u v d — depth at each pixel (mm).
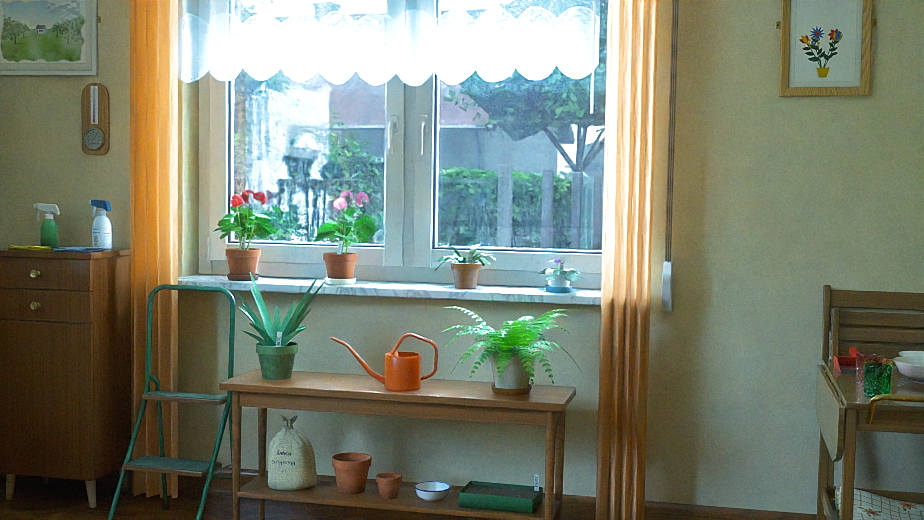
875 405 2905
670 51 4007
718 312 4025
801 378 3973
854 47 3854
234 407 3908
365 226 4334
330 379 3982
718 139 3987
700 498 4081
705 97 3989
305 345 4398
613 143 3912
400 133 4373
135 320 4338
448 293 4096
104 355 4287
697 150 4006
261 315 4023
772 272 3973
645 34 3847
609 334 3959
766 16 3924
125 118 4516
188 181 4524
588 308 4132
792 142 3930
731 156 3981
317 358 4390
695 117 4001
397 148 4379
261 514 4161
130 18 4296
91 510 4266
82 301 4189
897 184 3859
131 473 4592
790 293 3963
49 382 4243
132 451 4087
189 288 4127
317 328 4382
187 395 4113
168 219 4324
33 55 4581
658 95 4026
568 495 4188
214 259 4587
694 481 4082
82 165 4573
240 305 4451
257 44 4240
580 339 4146
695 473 4080
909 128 3839
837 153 3898
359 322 4341
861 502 3519
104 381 4293
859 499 3532
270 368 3944
